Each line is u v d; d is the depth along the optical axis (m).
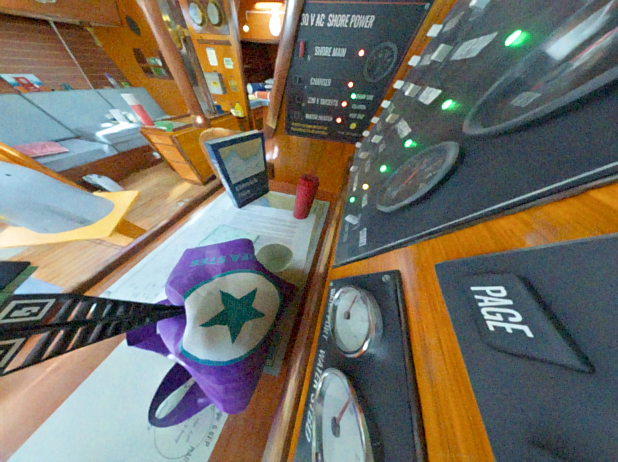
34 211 0.402
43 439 0.181
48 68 1.608
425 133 0.112
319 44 0.267
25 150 1.295
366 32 0.243
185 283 0.192
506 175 0.051
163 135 1.274
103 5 1.434
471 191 0.059
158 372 0.225
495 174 0.054
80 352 0.235
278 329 0.267
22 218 0.404
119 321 0.143
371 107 0.326
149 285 0.309
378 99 0.312
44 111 1.526
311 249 0.392
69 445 0.179
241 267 0.228
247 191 0.452
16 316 0.100
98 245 1.218
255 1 1.981
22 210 0.390
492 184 0.053
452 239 0.060
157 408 0.196
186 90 0.392
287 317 0.281
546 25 0.063
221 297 0.185
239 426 0.195
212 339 0.158
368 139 0.310
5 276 0.103
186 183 1.889
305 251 0.384
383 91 0.299
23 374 0.216
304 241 0.406
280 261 0.356
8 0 1.153
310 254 0.381
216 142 0.285
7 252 1.133
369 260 0.108
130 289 0.302
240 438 0.189
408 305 0.065
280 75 0.313
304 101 0.348
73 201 0.451
